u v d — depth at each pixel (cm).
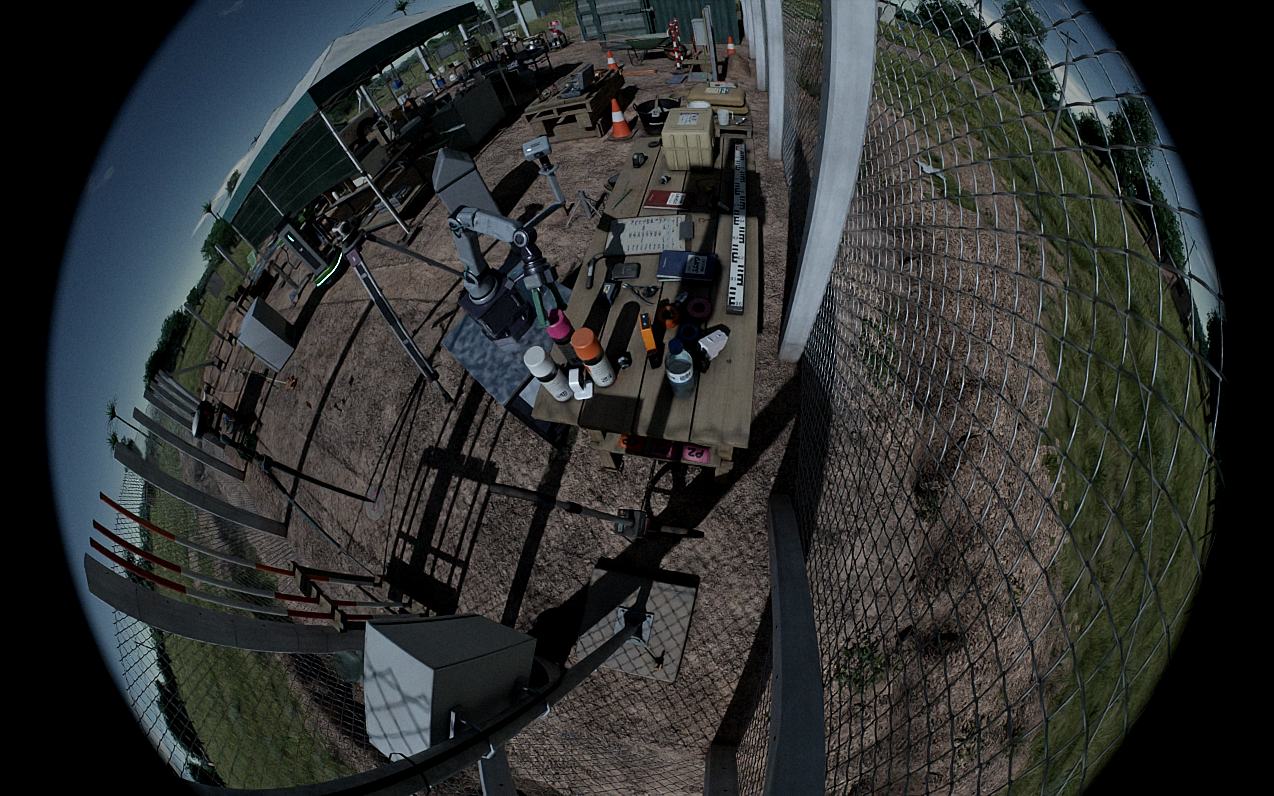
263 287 446.4
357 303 293.7
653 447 148.2
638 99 357.1
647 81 388.9
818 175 86.9
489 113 375.7
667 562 157.4
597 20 452.6
